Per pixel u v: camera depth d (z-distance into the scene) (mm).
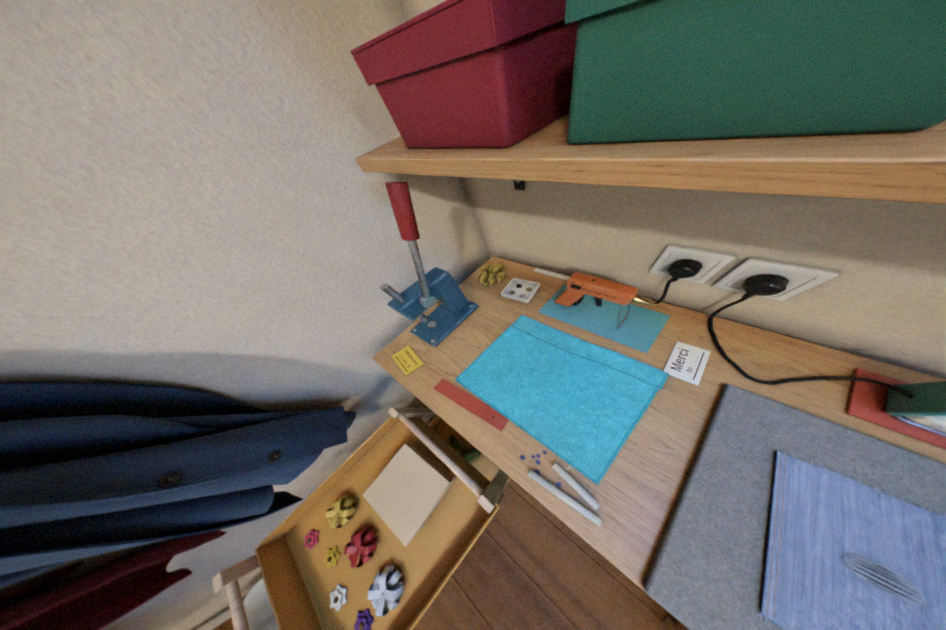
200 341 320
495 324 520
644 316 449
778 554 236
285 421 397
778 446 288
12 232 190
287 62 243
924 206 203
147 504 253
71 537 222
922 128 88
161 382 314
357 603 413
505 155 176
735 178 112
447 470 491
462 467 470
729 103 106
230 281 308
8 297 204
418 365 493
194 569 554
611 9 99
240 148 252
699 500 274
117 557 402
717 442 303
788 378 338
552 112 192
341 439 462
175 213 244
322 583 440
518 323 502
